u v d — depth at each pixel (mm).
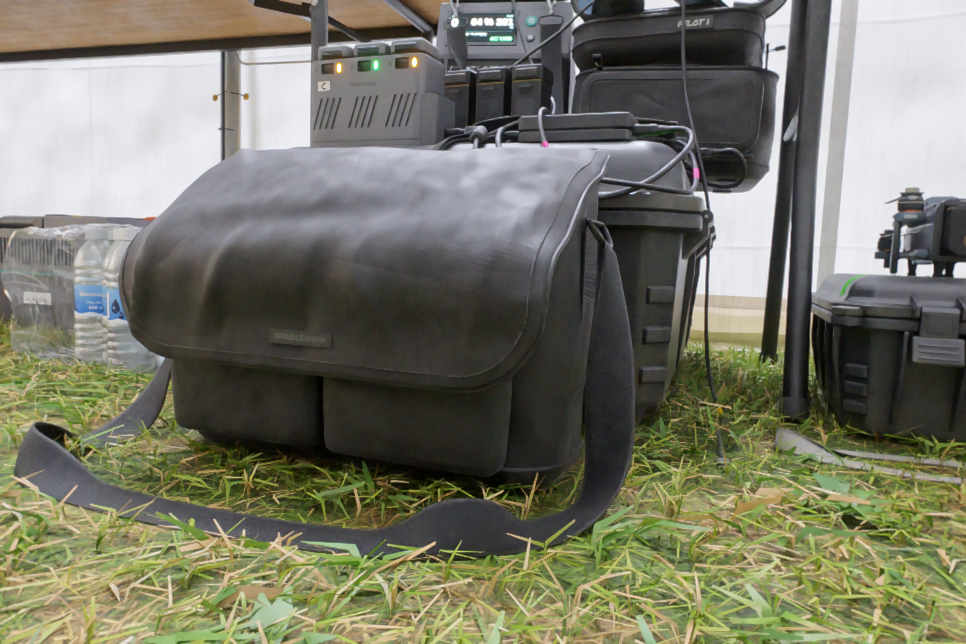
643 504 538
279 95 1866
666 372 733
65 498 458
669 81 947
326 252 510
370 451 533
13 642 326
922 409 738
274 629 317
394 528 453
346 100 858
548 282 457
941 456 662
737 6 951
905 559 449
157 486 539
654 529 459
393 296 488
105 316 1047
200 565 408
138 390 882
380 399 523
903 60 1407
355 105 856
